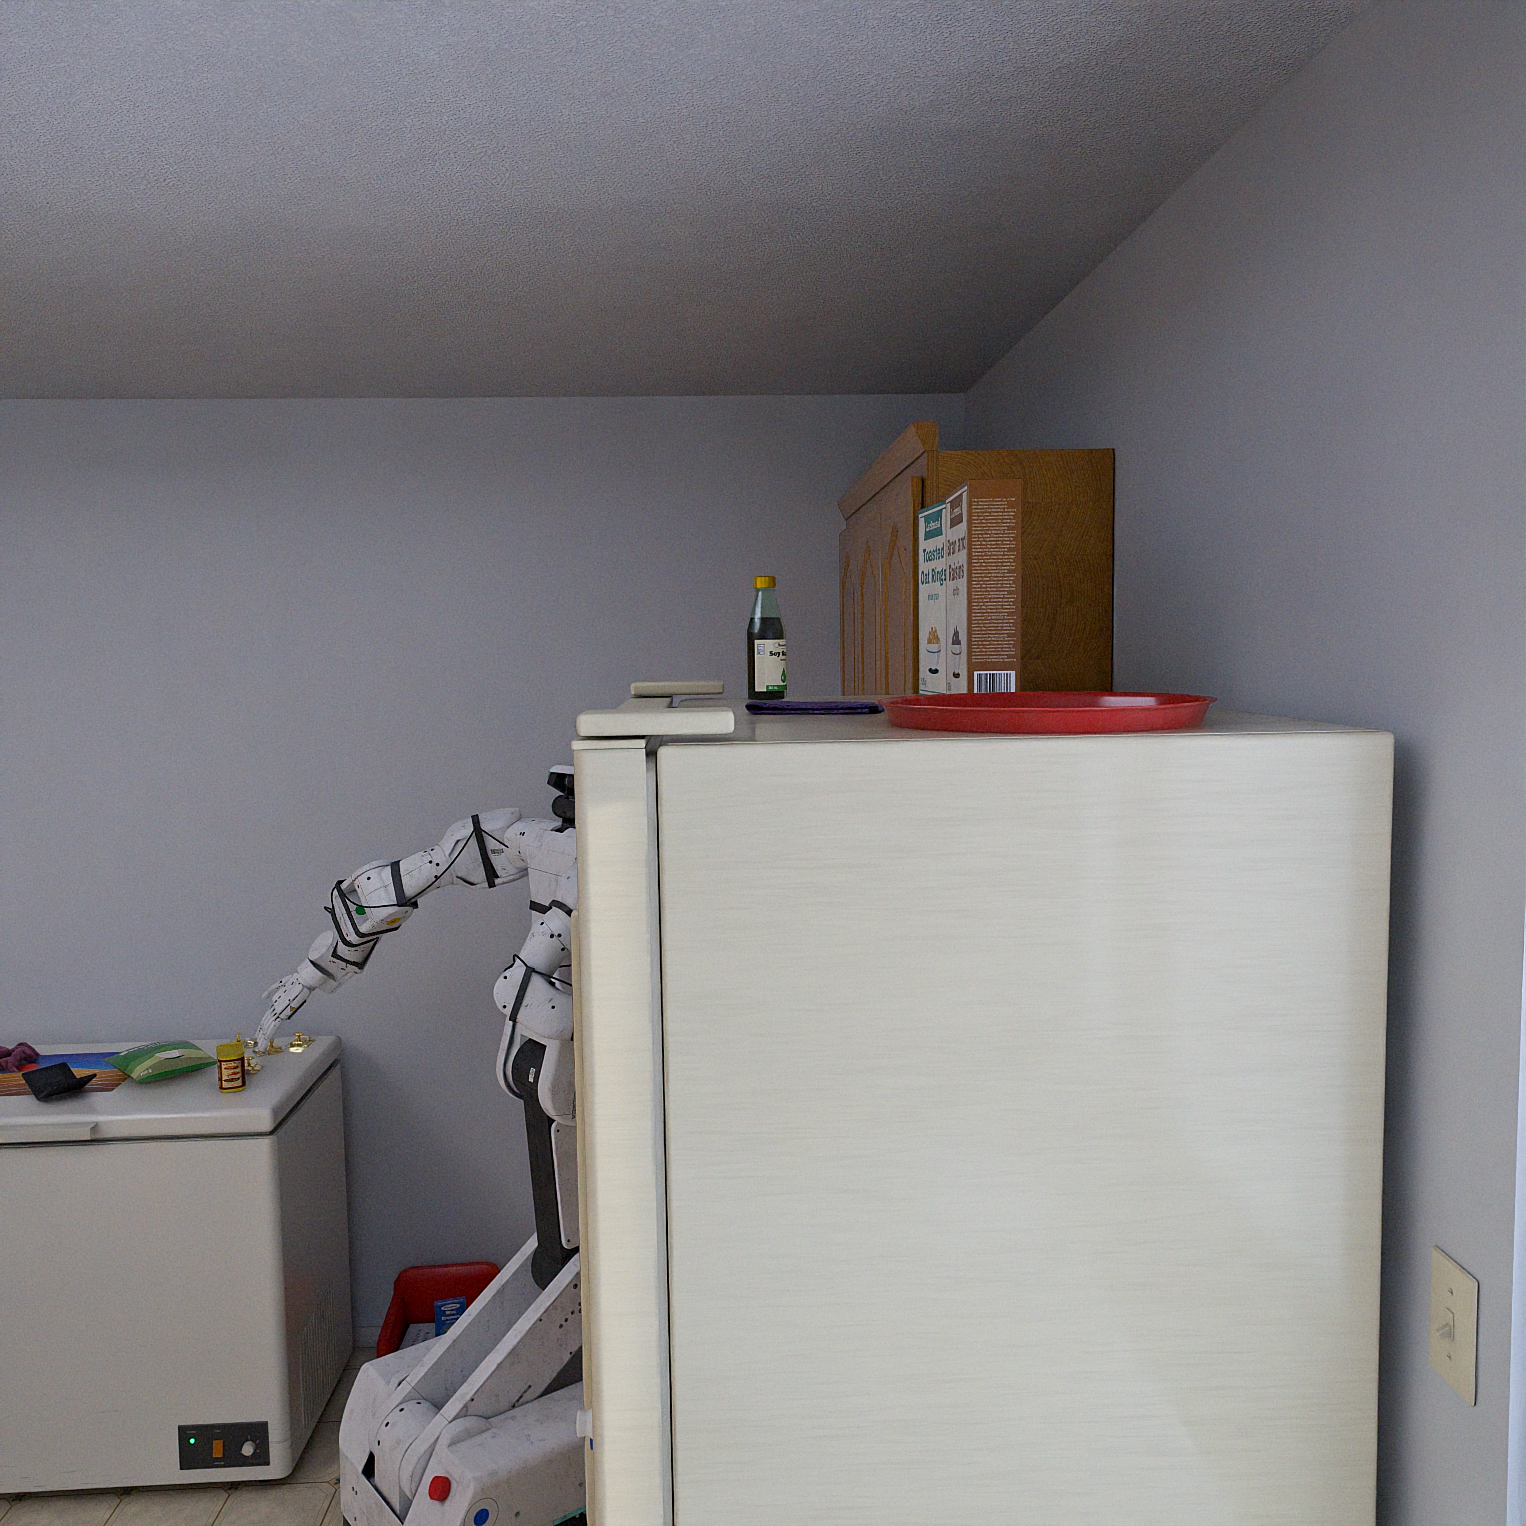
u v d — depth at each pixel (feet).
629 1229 4.030
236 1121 9.294
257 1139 9.326
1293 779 3.977
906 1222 4.062
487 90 4.822
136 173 5.634
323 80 4.725
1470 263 3.751
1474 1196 3.819
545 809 11.179
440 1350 8.681
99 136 5.227
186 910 11.141
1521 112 3.516
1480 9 3.695
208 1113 9.292
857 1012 3.993
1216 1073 4.055
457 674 11.042
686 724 3.889
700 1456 4.108
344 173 5.651
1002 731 4.108
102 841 11.059
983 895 3.974
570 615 11.032
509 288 7.506
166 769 11.023
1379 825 4.001
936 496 6.963
